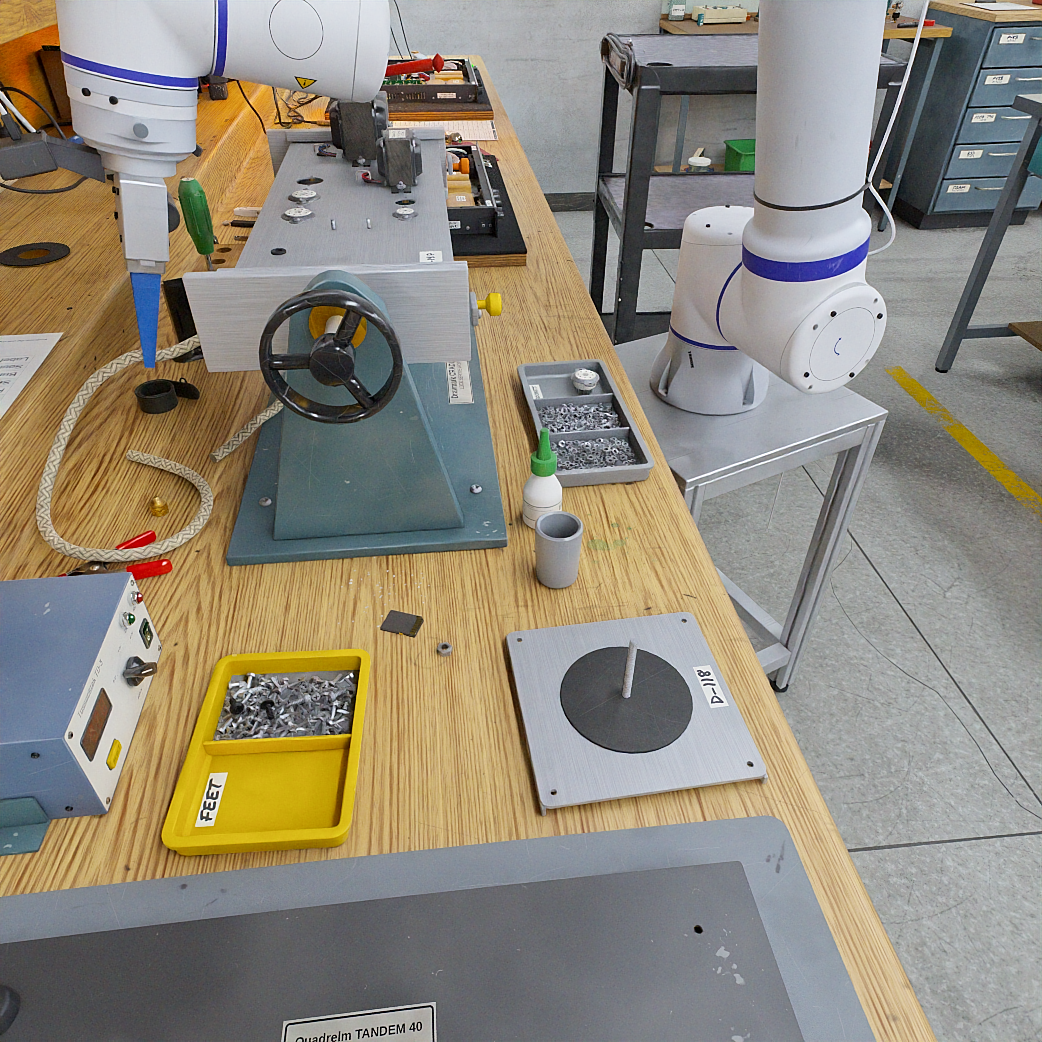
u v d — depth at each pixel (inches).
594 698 23.11
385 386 22.77
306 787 21.18
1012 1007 49.52
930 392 110.25
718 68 74.18
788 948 18.07
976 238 159.38
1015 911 54.10
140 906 18.76
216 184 60.30
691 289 47.52
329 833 19.39
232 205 61.12
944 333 125.08
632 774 21.21
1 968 16.14
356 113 36.06
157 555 28.82
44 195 51.51
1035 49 142.66
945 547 84.01
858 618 75.68
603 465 33.03
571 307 46.44
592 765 21.42
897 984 17.64
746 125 166.37
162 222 26.56
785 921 18.53
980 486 92.72
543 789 20.84
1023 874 56.12
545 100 159.09
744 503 89.96
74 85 24.48
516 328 44.15
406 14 147.60
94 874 19.49
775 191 37.60
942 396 109.37
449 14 148.33
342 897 18.91
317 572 28.12
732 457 46.93
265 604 26.84
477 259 50.97
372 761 21.99
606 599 27.10
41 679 20.01
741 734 22.24
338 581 27.76
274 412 35.44
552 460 28.49
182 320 39.58
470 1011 15.50
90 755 19.95
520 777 21.61
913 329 126.24
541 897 17.23
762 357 43.46
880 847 57.52
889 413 105.76
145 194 25.90
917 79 160.84
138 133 24.63
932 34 140.01
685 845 19.97
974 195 158.06
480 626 26.07
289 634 25.76
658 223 85.87
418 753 22.20
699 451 47.43
